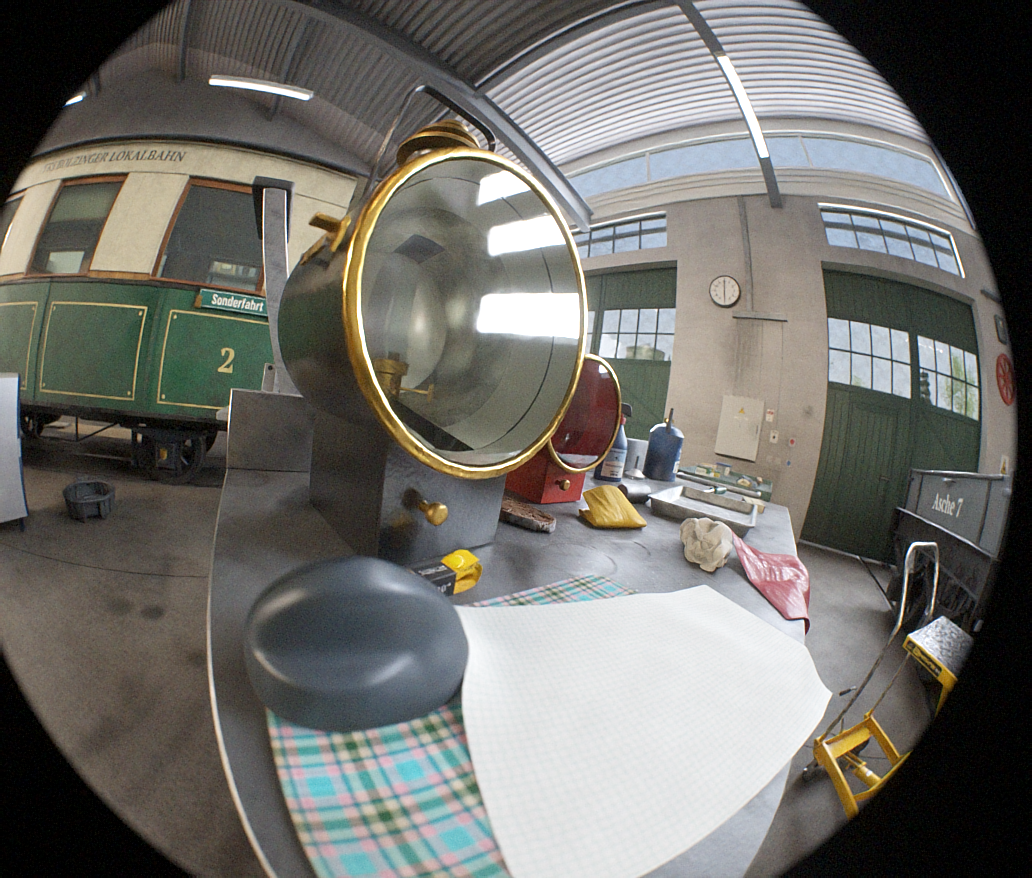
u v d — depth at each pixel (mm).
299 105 3945
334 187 1885
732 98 2358
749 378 3539
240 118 3530
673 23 1237
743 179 3242
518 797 73
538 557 338
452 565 247
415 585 127
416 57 2691
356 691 94
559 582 276
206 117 2930
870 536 2057
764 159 2222
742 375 3678
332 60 2771
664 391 4910
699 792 59
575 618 218
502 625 202
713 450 3986
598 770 85
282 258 620
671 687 138
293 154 1539
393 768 81
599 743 102
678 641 186
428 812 62
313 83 3336
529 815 63
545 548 365
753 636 183
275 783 55
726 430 3706
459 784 78
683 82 2509
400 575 124
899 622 247
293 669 90
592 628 206
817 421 2787
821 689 102
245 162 1381
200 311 1525
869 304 2090
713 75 2026
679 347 4455
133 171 761
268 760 65
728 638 180
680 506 548
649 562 350
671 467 1049
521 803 70
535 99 3848
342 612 102
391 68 3091
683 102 3062
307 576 102
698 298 4176
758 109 2282
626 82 2975
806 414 2920
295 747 75
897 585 802
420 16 1931
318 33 2015
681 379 4427
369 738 94
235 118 3448
